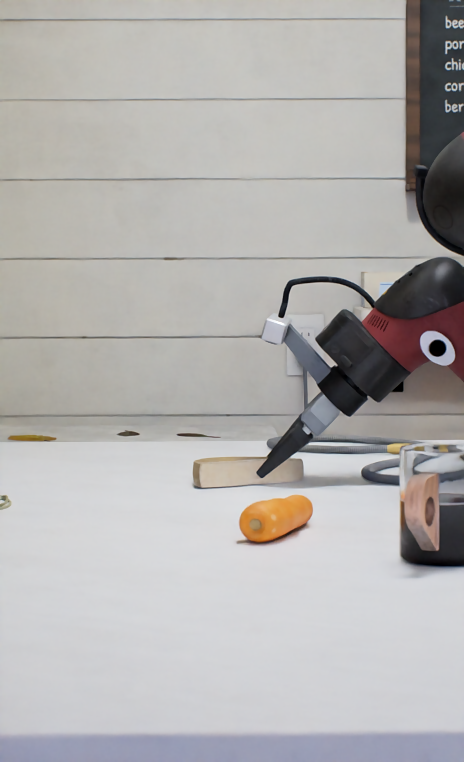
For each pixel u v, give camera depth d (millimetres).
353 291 3397
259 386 3407
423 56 3358
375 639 1279
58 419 3409
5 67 3363
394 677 1164
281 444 2101
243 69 3367
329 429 3414
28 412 3407
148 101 3369
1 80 3365
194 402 3408
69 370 3402
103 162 3376
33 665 1202
